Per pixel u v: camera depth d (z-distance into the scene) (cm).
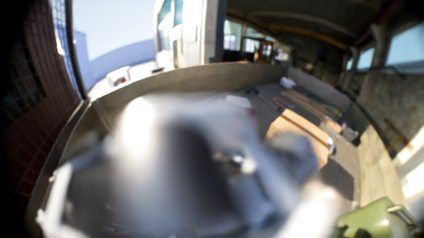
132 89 60.9
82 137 20.7
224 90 129.1
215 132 6.4
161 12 288.3
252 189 6.5
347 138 73.4
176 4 176.9
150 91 72.8
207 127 5.4
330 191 36.2
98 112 42.8
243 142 6.6
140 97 69.0
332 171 48.1
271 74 184.8
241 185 6.6
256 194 6.4
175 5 181.2
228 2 477.8
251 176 6.8
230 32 766.6
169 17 232.0
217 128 6.2
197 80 97.7
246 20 700.2
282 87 185.4
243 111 5.5
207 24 132.0
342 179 39.3
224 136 6.9
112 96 50.3
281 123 57.2
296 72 222.5
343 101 139.6
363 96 134.9
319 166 5.5
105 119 50.7
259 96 136.4
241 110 5.6
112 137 59.5
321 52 762.9
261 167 5.2
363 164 35.3
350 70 255.8
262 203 6.2
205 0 96.5
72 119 15.1
